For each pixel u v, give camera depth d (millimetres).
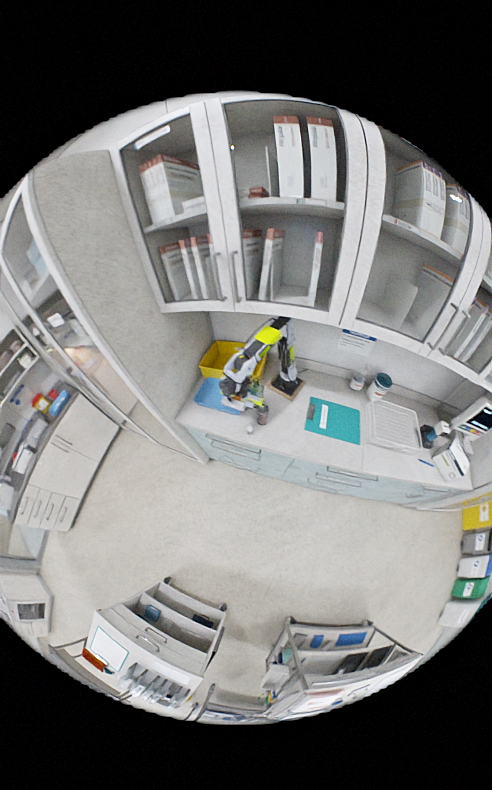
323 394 929
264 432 839
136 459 1757
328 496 1353
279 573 1024
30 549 882
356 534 1094
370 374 887
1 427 700
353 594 761
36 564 754
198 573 1070
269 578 1007
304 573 989
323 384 970
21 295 289
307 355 991
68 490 1210
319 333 835
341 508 1265
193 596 934
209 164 146
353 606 683
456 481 461
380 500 1127
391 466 636
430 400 745
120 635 247
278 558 1105
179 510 1422
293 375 887
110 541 1208
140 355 595
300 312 451
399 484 708
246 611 835
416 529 921
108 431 1741
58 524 1016
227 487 1525
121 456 1790
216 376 1002
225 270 411
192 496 1496
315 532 1188
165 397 816
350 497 1304
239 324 982
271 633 670
